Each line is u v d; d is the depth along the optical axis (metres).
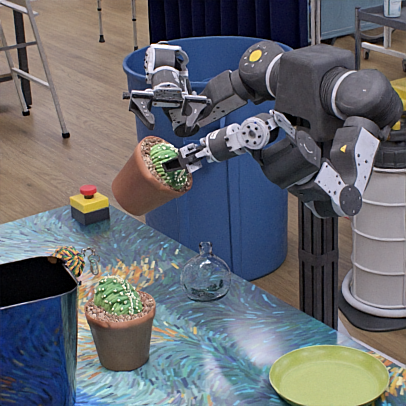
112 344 1.998
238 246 3.968
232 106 2.421
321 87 2.193
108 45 7.355
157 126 3.845
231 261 4.000
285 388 1.943
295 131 1.989
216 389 1.961
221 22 4.652
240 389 1.958
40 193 4.963
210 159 2.012
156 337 2.142
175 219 3.976
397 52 6.504
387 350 3.576
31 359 1.850
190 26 4.940
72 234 2.610
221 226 3.942
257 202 3.953
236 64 4.283
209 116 2.439
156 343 2.120
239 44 4.250
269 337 2.123
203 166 3.852
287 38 4.374
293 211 4.655
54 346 1.858
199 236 3.965
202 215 3.928
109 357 2.018
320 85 2.198
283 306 2.236
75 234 2.610
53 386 1.886
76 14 8.246
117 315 1.996
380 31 7.395
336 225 2.378
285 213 4.125
